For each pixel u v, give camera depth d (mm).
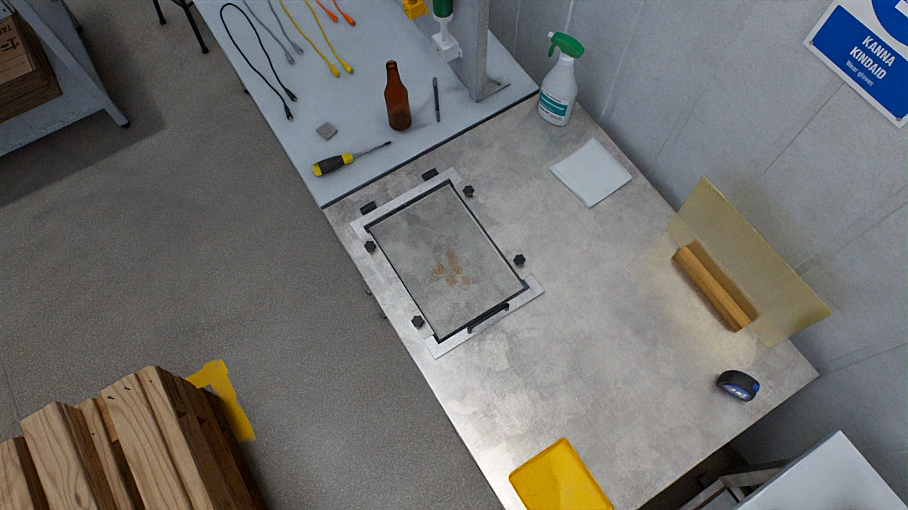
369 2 1772
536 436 1270
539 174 1525
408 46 1702
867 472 1247
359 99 1631
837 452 1263
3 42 2326
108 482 1598
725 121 1212
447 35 1507
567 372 1322
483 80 1553
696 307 1376
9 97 2304
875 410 1260
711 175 1336
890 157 938
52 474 1525
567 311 1379
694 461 1243
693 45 1182
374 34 1722
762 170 1198
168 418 1662
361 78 1659
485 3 1315
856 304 1156
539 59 1743
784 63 1020
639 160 1556
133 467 1591
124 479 1617
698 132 1301
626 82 1435
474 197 1481
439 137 1576
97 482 1557
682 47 1212
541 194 1502
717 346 1339
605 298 1389
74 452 1546
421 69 1668
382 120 1602
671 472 1236
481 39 1410
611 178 1506
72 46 2536
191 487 1589
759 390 1298
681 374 1316
